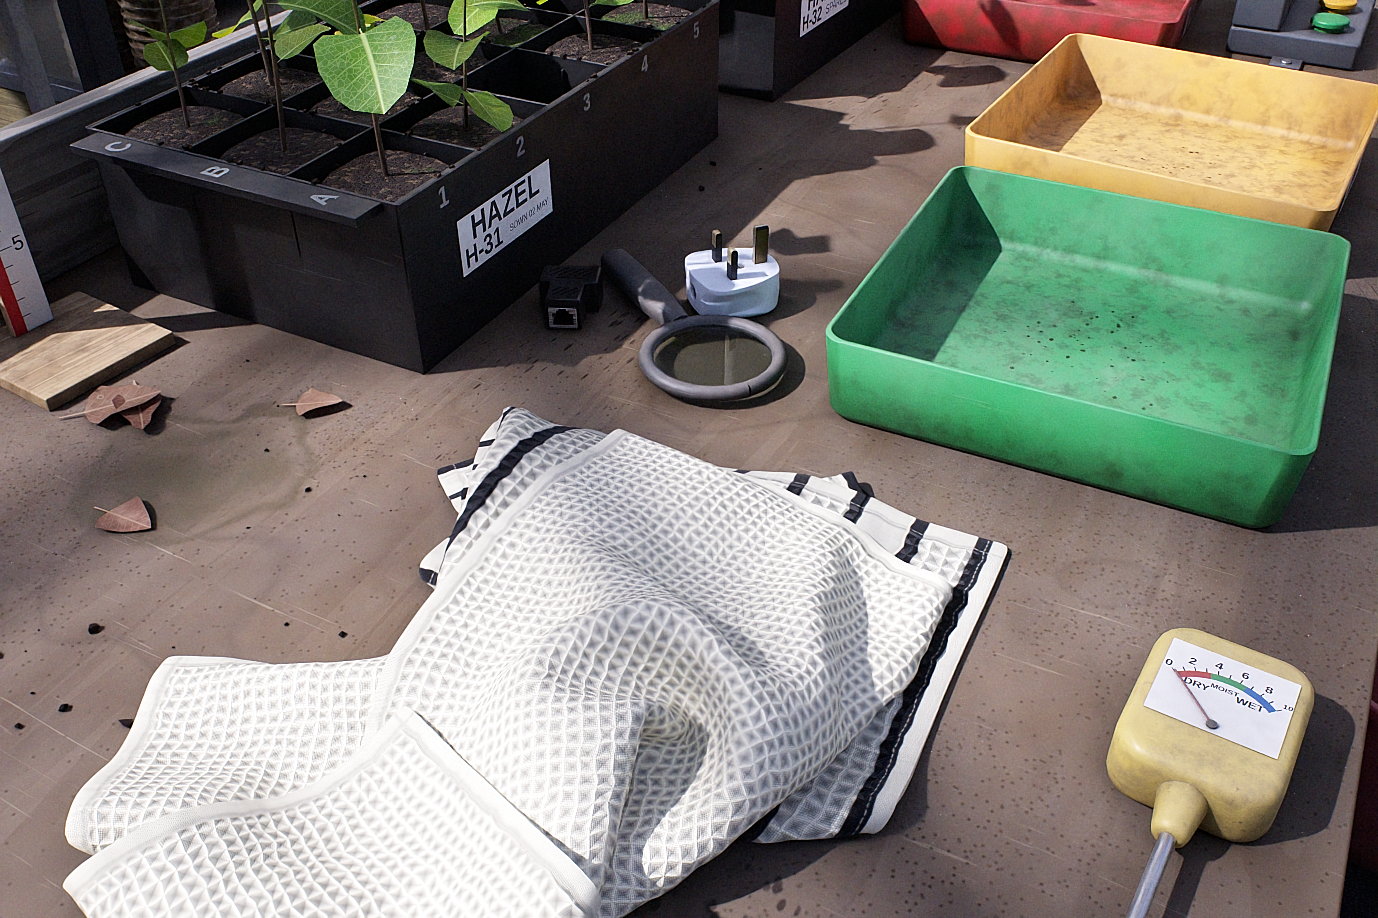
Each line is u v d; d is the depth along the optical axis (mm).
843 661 489
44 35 2848
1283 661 473
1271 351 687
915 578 534
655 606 453
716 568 526
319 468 615
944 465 614
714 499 554
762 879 431
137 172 700
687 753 448
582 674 446
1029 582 548
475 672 477
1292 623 527
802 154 906
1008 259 771
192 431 640
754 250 724
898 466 614
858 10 1074
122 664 512
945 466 614
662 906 423
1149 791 445
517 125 698
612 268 750
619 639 451
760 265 727
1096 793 458
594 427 641
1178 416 639
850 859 437
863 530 562
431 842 424
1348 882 1412
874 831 442
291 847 426
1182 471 568
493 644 486
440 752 451
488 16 814
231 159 661
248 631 527
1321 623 527
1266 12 1035
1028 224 770
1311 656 512
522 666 443
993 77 1024
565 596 497
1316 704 492
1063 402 574
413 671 478
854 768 462
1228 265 729
